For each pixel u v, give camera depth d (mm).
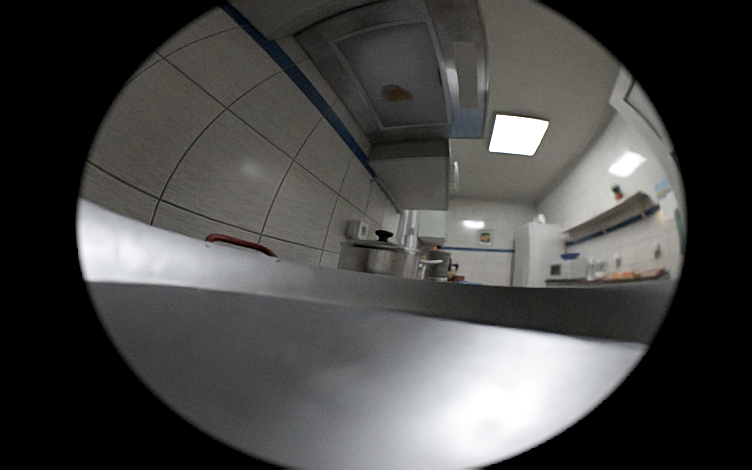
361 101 437
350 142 535
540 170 1599
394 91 382
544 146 1185
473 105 370
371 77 333
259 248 149
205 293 63
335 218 504
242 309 68
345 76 329
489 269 2390
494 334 78
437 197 898
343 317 105
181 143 101
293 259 352
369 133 605
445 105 405
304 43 182
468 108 390
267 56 143
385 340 75
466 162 1951
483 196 2772
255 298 94
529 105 798
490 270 2378
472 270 2487
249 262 113
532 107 801
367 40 194
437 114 453
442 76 293
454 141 1621
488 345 62
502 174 1985
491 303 117
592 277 785
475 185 2468
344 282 158
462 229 2792
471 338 76
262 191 268
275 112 244
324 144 415
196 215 152
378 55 248
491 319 105
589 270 865
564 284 1022
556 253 1458
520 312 92
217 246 93
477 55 185
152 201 80
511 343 59
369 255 253
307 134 348
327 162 440
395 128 559
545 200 2031
